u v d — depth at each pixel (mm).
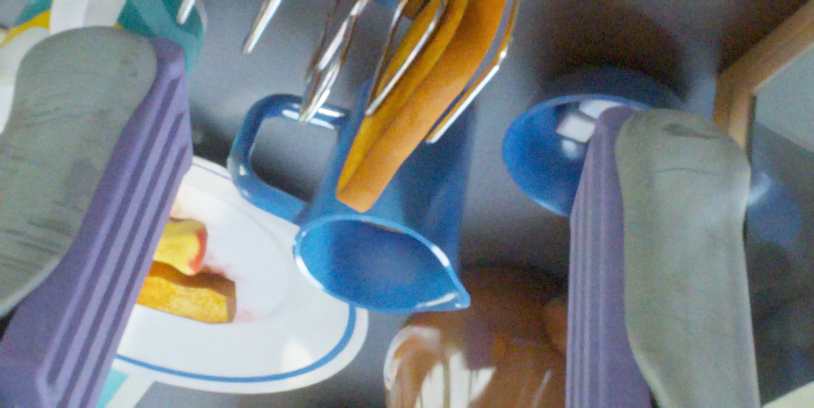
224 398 935
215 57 639
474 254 726
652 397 94
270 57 630
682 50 570
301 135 674
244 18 612
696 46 566
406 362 696
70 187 101
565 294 685
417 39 525
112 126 106
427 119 468
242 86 652
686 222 104
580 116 591
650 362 95
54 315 94
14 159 103
